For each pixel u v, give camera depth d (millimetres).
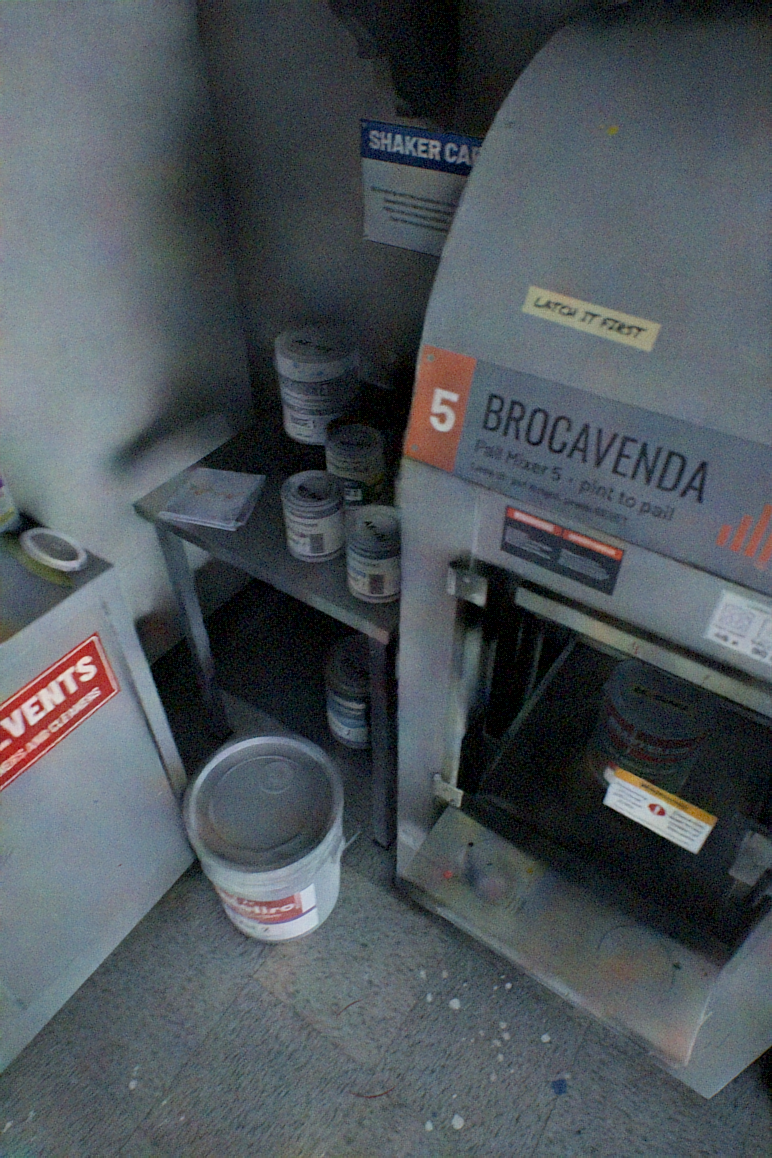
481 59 1155
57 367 1439
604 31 756
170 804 1524
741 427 648
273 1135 1346
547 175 706
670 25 746
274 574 1287
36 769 1164
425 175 1316
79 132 1296
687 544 707
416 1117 1364
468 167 1263
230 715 2023
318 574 1286
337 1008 1497
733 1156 1318
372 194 1399
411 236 1402
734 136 645
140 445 1690
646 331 669
